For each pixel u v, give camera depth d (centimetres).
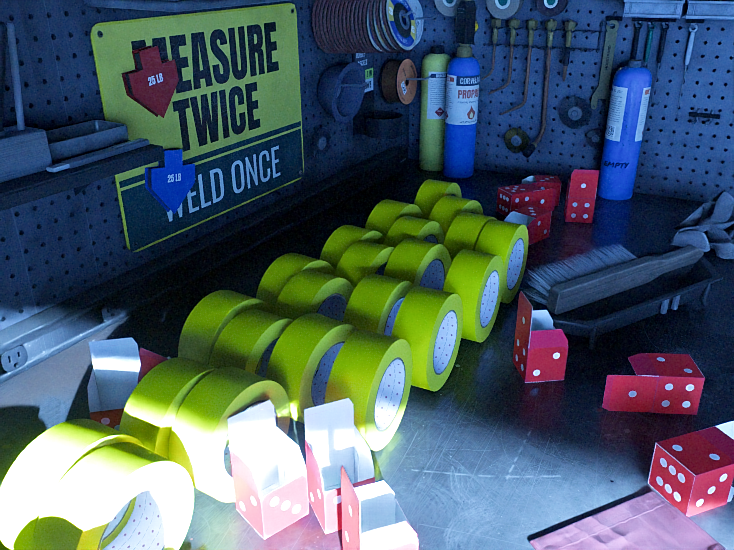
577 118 154.1
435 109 164.7
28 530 55.9
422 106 166.4
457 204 113.3
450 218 111.9
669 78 144.0
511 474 72.9
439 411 82.7
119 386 79.7
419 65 170.6
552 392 86.2
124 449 58.8
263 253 125.8
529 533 65.7
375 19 126.7
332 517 65.1
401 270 95.1
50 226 93.9
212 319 80.2
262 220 127.2
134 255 107.6
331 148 149.1
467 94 157.2
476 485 71.4
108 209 101.5
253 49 120.8
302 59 133.8
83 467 56.3
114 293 100.7
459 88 156.7
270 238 130.4
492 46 159.8
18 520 56.4
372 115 158.8
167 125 107.4
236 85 118.9
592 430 79.5
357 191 154.8
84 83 93.8
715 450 68.6
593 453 75.9
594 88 152.0
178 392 66.1
